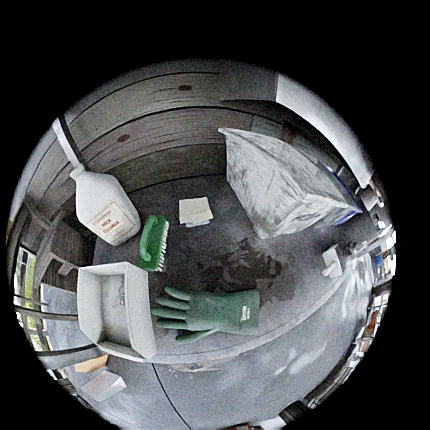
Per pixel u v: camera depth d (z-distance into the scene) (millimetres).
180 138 317
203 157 426
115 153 278
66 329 347
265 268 302
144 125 217
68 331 346
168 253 329
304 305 246
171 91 100
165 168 444
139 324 196
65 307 437
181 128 273
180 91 106
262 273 297
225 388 300
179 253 328
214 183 446
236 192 399
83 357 94
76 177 117
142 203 416
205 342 234
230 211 383
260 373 325
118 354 162
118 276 299
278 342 399
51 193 189
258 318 233
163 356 214
